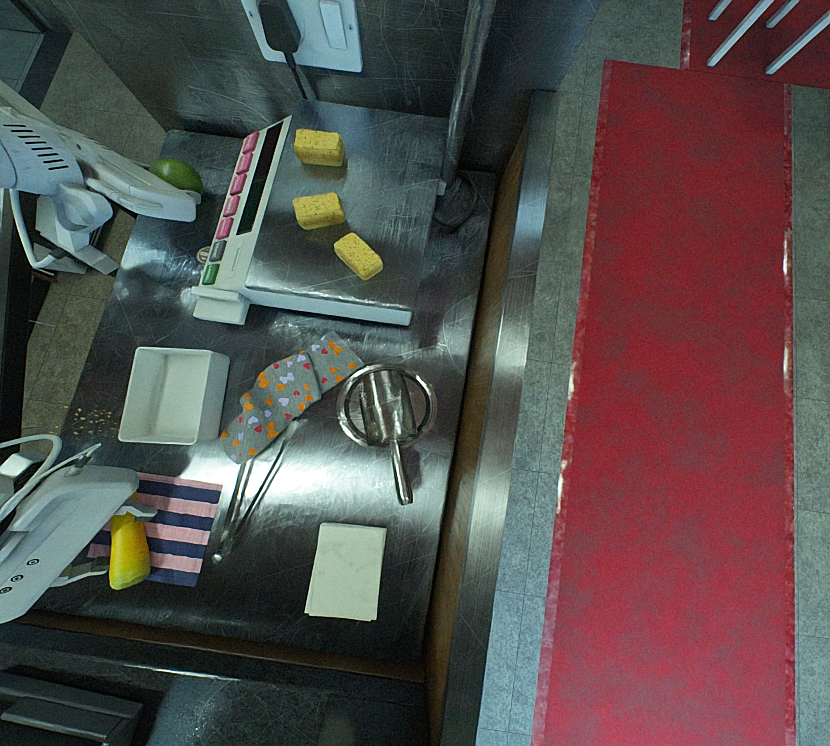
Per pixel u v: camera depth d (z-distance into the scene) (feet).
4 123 0.867
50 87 4.821
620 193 4.675
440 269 1.451
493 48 1.037
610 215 4.616
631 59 5.072
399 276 1.088
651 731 3.603
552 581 3.834
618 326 4.353
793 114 4.957
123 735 0.965
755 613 3.813
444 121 1.187
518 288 1.018
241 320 1.251
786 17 5.237
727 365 4.290
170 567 1.234
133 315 1.394
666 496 4.009
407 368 1.338
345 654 1.202
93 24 1.138
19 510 0.951
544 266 4.489
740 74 5.044
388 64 1.132
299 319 1.403
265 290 1.088
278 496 1.285
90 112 4.764
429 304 1.423
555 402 4.188
